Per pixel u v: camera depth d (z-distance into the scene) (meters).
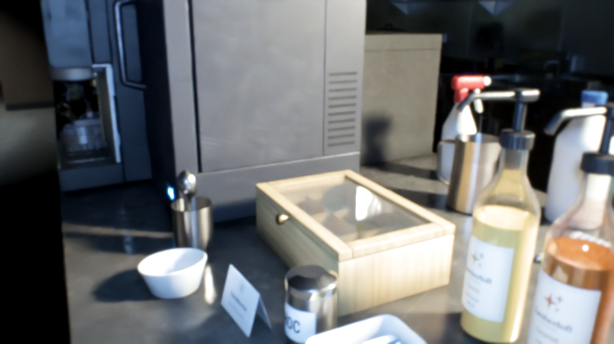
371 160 1.363
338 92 0.987
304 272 0.599
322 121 0.989
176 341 0.620
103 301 0.704
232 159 0.924
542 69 3.549
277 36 0.896
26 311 2.255
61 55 1.035
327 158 1.019
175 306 0.694
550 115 2.731
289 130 0.961
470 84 1.163
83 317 0.666
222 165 0.918
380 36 1.265
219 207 0.939
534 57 3.595
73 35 1.035
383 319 0.600
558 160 0.947
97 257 0.832
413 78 1.349
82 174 1.121
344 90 0.991
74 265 0.804
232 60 0.871
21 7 6.641
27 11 6.685
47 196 3.684
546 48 3.552
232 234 0.923
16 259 2.734
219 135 0.899
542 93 2.762
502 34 3.887
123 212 1.021
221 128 0.897
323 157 1.014
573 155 0.916
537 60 3.576
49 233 3.064
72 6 1.019
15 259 2.734
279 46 0.903
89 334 0.631
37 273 2.589
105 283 0.752
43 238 2.994
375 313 0.681
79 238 0.901
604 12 3.137
